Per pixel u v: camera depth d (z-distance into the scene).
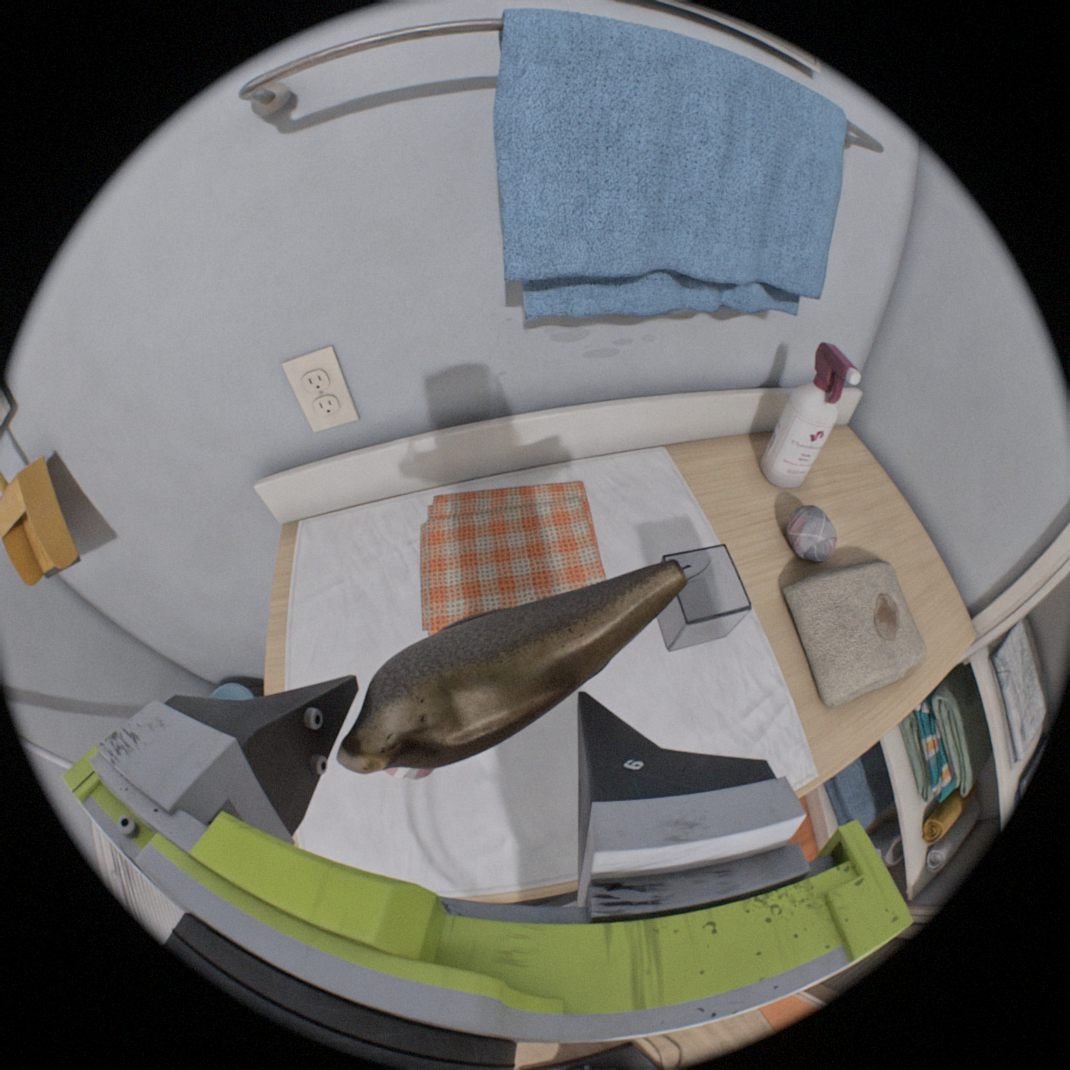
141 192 0.116
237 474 0.481
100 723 0.466
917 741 0.532
